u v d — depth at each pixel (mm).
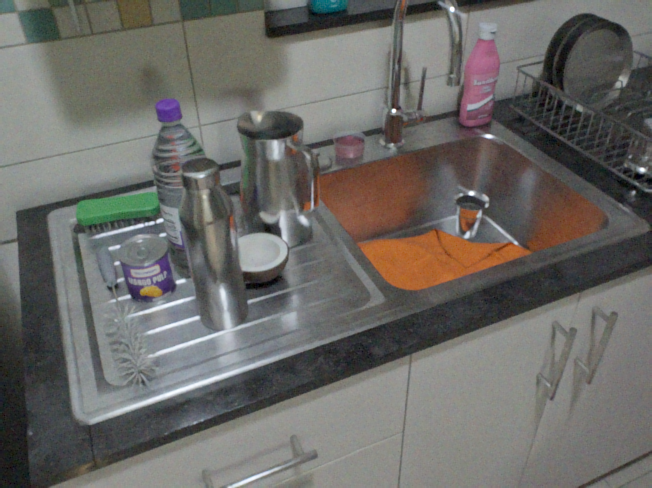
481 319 855
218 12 1051
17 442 867
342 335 832
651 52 1556
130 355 741
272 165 905
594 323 1024
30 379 786
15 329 1063
